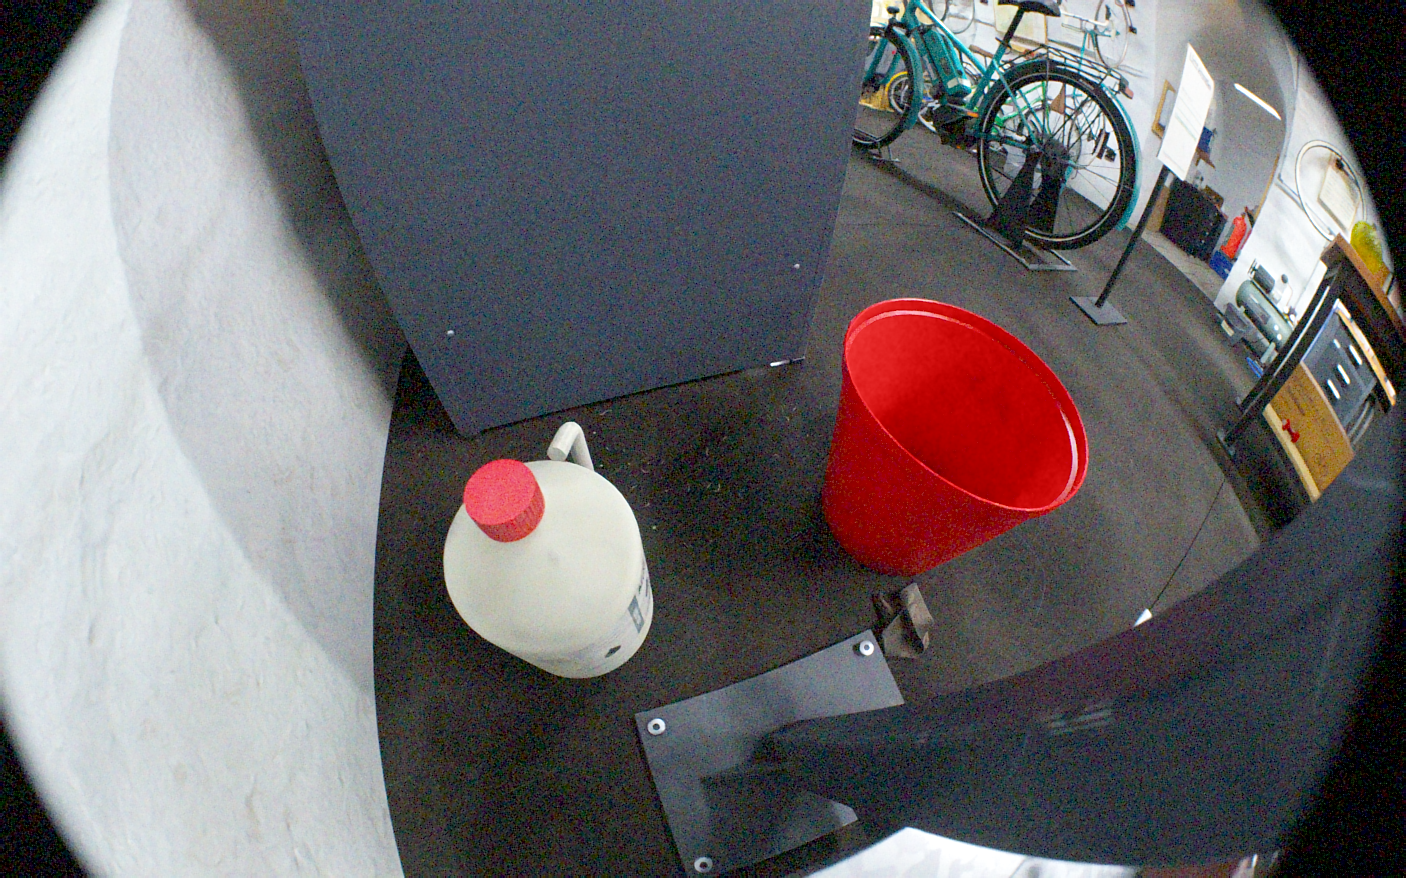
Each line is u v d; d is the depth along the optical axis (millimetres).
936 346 486
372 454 577
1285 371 345
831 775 199
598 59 300
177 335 197
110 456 117
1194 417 694
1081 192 2423
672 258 511
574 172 389
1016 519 304
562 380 612
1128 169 661
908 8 1100
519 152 352
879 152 1737
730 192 458
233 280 279
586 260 477
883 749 137
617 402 685
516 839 311
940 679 413
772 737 334
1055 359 792
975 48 1934
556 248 452
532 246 440
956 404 516
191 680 146
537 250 446
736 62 332
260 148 289
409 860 272
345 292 556
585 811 339
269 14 191
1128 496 551
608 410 675
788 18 296
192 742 119
